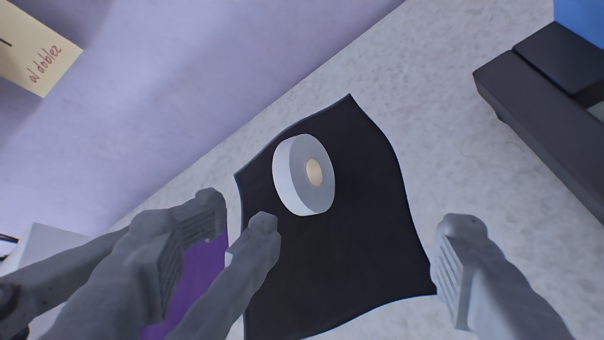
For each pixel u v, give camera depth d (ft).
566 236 0.616
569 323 0.560
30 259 1.395
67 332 0.239
